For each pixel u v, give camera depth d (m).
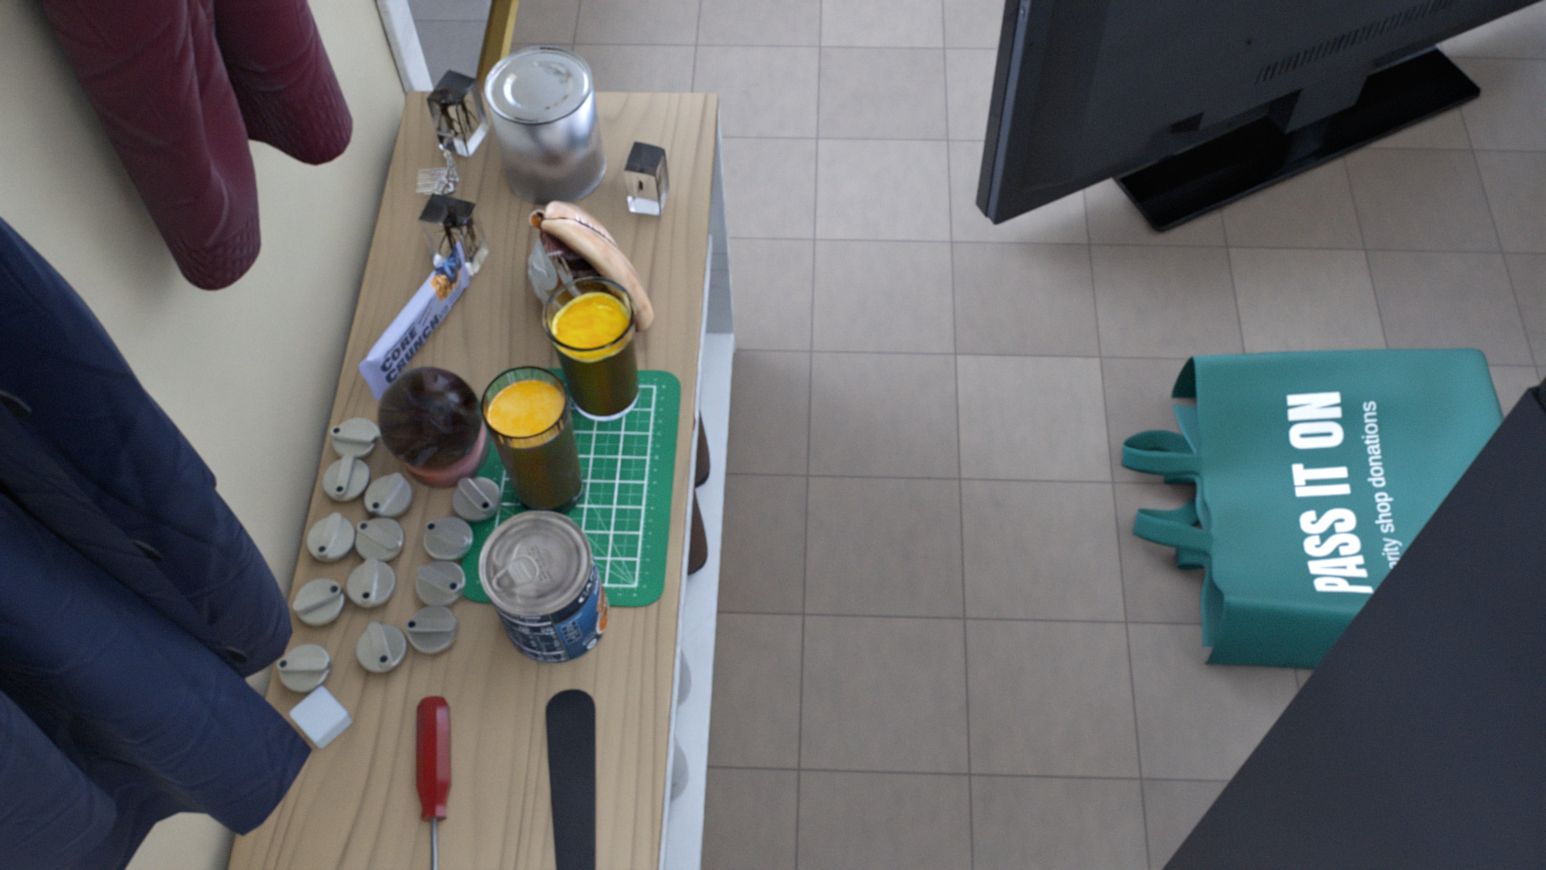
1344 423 1.755
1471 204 2.034
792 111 2.153
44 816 0.683
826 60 2.208
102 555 0.737
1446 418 1.735
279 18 0.931
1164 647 1.691
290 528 1.284
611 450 1.306
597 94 1.544
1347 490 1.733
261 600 0.916
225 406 1.139
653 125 1.519
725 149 2.116
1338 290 1.959
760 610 1.728
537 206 1.464
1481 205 2.033
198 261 0.974
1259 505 1.745
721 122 2.145
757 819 1.595
